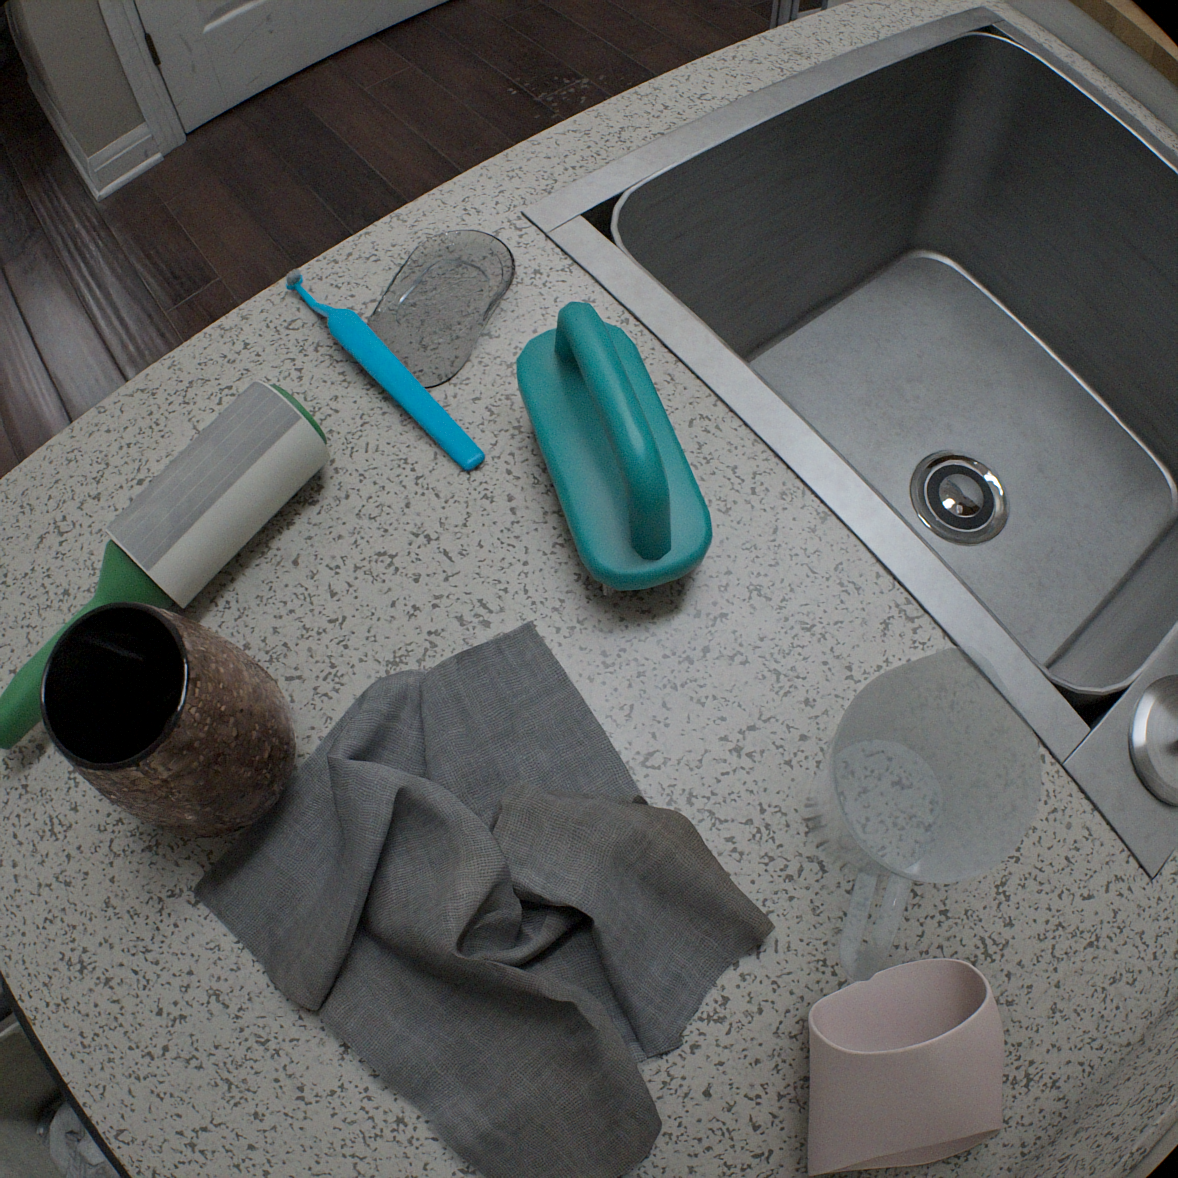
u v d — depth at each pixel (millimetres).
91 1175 484
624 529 412
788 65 585
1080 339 771
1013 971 371
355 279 517
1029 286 787
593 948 382
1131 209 628
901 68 599
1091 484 757
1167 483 757
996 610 717
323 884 392
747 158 581
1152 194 597
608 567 406
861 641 430
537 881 363
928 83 636
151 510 406
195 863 399
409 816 377
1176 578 525
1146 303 676
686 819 390
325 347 500
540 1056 360
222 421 425
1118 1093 318
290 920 388
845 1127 317
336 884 378
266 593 447
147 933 387
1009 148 701
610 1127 349
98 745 365
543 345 449
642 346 493
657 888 377
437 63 1904
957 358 807
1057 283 755
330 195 1751
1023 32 616
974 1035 303
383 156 1787
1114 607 665
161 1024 371
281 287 517
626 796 397
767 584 442
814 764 410
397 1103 360
